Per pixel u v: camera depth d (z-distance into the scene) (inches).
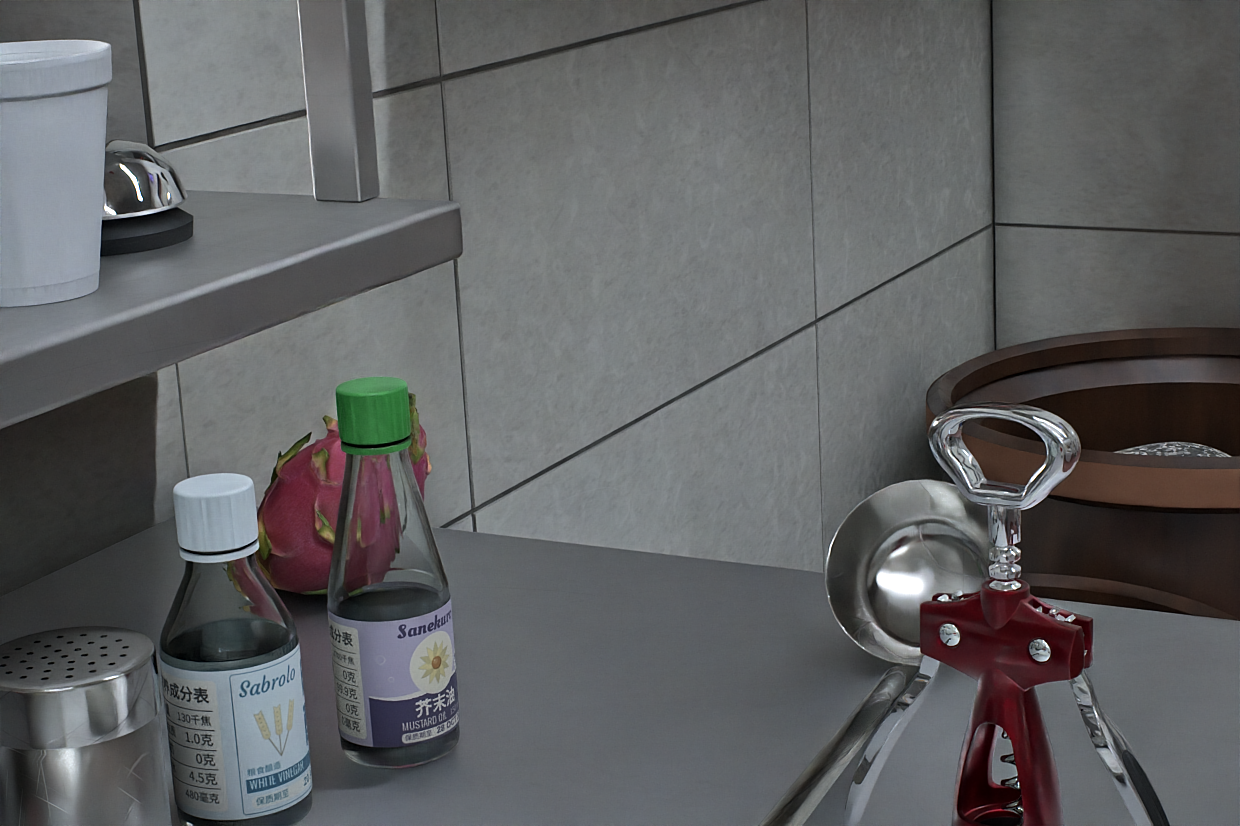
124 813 32.08
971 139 97.51
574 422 69.31
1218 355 96.08
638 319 72.41
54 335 37.72
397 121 59.88
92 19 51.45
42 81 38.65
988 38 98.40
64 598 47.10
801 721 39.03
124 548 50.07
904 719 33.86
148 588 47.43
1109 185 97.85
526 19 65.13
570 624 44.11
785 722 39.03
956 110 95.68
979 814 33.75
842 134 85.44
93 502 50.67
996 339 101.96
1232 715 38.33
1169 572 79.93
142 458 52.00
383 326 60.02
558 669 41.91
